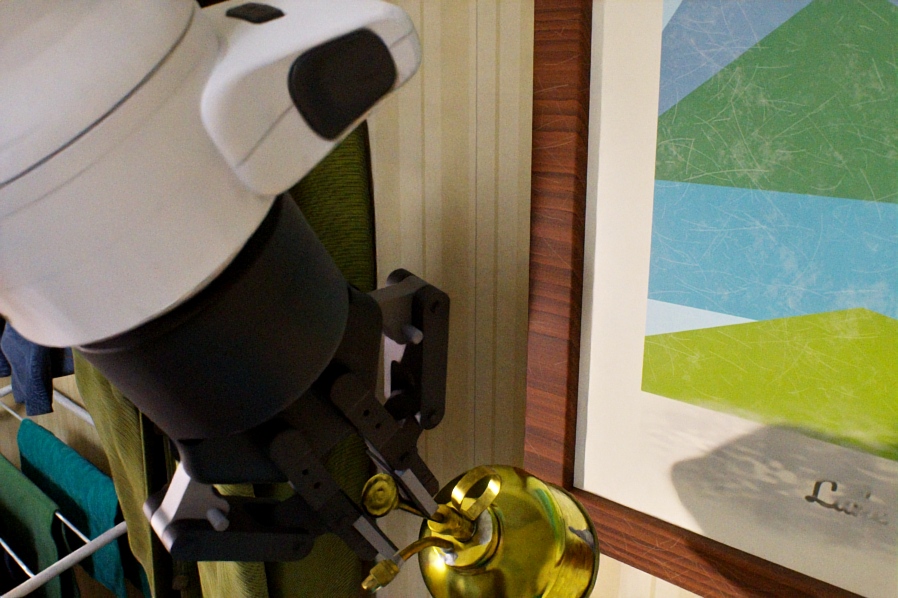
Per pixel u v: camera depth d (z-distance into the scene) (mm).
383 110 576
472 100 517
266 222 212
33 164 153
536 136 462
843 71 350
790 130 372
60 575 926
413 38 212
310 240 229
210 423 223
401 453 305
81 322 182
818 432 391
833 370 380
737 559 427
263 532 275
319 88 199
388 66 209
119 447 633
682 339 434
